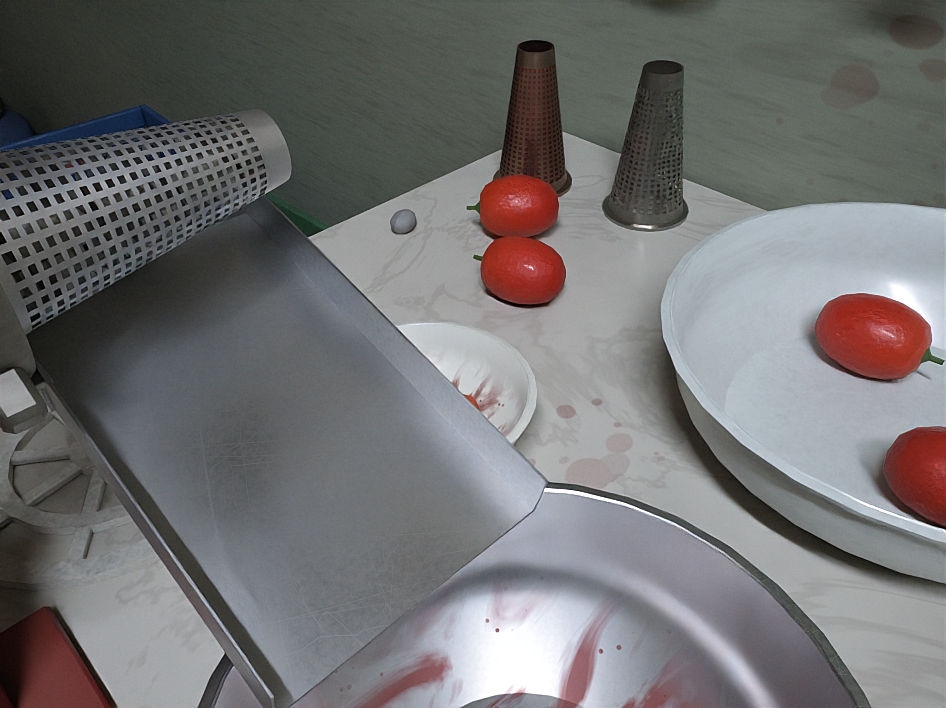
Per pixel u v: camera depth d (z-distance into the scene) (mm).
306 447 301
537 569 359
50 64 1953
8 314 234
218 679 280
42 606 398
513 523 295
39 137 1317
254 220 369
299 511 285
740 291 525
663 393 501
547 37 766
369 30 966
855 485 437
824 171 623
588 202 685
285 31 1106
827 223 526
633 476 450
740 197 689
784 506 377
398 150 1035
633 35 695
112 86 1708
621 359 527
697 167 707
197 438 296
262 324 333
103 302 327
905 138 569
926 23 529
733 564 310
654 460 458
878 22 549
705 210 669
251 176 298
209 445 295
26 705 351
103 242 262
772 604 299
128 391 304
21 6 1910
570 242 638
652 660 341
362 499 291
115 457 286
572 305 574
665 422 481
